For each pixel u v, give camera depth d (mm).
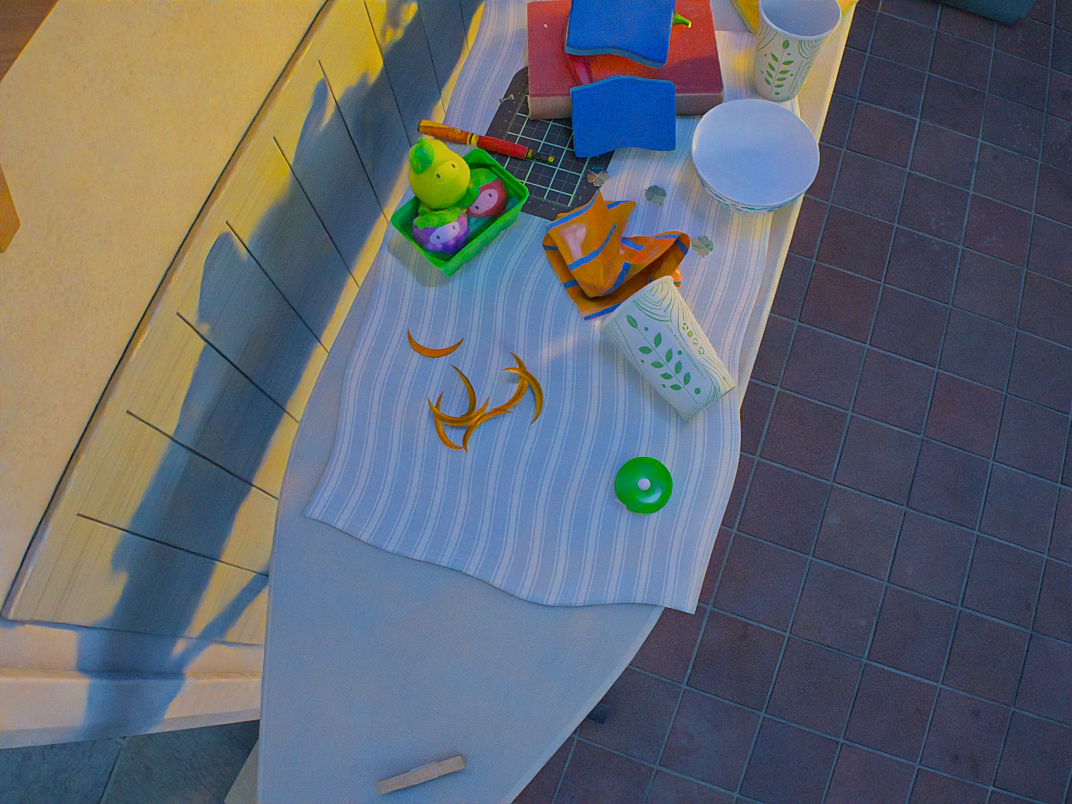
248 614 1030
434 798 635
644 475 696
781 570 1535
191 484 798
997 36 1904
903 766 1407
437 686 663
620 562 685
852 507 1564
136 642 791
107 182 556
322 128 816
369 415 738
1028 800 1371
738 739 1444
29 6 240
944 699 1439
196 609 887
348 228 954
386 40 877
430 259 726
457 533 700
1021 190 1762
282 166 768
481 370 746
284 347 899
